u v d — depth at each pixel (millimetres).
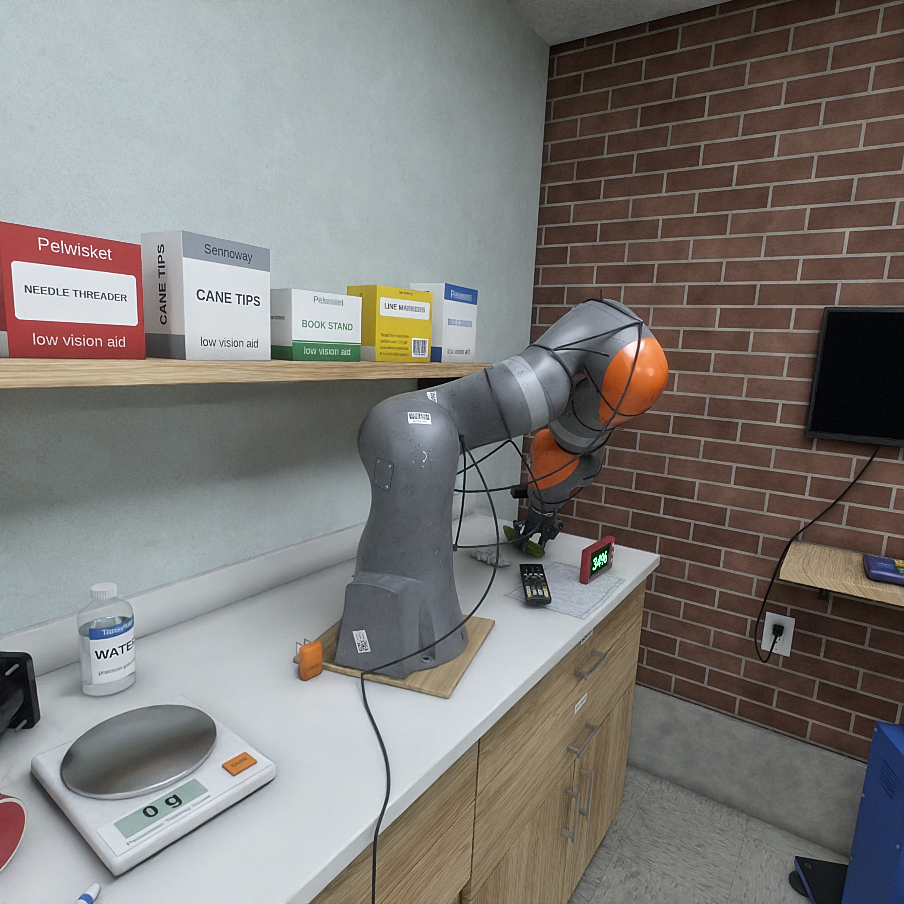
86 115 908
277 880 609
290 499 1349
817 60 1624
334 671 995
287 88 1195
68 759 714
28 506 916
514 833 1137
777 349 1759
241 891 595
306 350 1126
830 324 1641
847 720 1773
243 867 622
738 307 1802
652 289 1934
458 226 1735
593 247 2025
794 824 1867
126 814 647
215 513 1192
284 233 1237
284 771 763
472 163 1749
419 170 1559
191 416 1120
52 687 916
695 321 1874
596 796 1576
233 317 984
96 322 811
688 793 2024
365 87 1365
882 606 1691
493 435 1056
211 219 1099
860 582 1475
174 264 903
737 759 1939
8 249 718
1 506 887
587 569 1409
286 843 654
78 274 784
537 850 1256
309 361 1120
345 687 955
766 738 1882
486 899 1070
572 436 1236
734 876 1708
